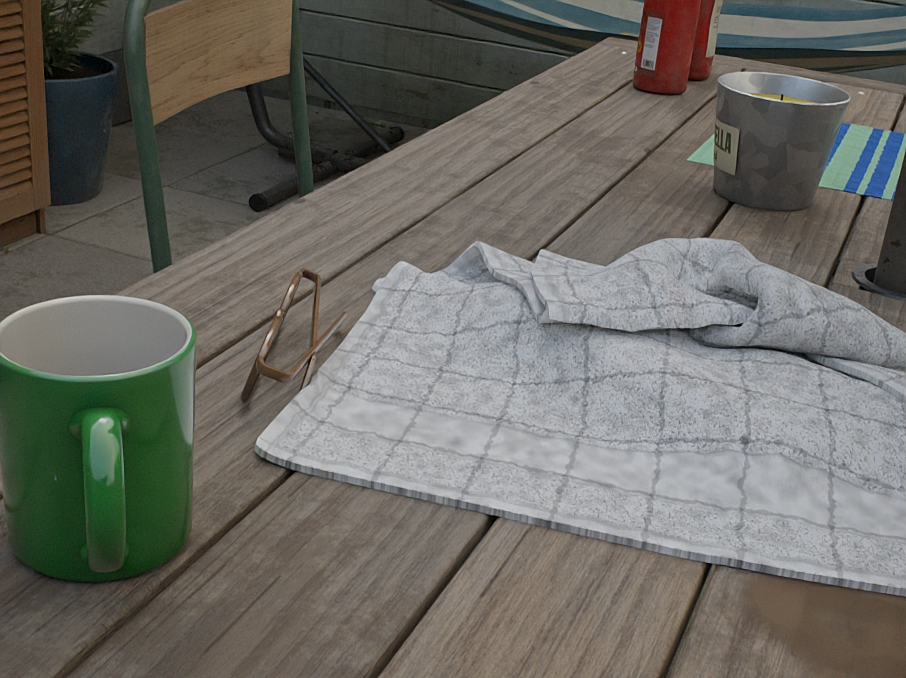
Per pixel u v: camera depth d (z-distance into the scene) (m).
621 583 0.530
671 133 1.254
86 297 0.521
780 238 0.970
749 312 0.700
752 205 1.034
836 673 0.486
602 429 0.643
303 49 4.031
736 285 0.711
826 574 0.541
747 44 3.074
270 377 0.619
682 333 0.710
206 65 1.460
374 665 0.472
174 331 0.516
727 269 0.717
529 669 0.474
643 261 0.720
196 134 3.700
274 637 0.478
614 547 0.555
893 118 1.391
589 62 1.521
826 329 0.689
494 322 0.716
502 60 3.775
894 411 0.651
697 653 0.492
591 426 0.646
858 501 0.597
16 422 0.469
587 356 0.674
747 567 0.546
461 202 0.982
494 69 3.796
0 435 0.483
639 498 0.587
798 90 1.076
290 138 3.471
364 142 3.615
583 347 0.678
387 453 0.605
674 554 0.552
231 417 0.633
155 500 0.492
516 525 0.564
